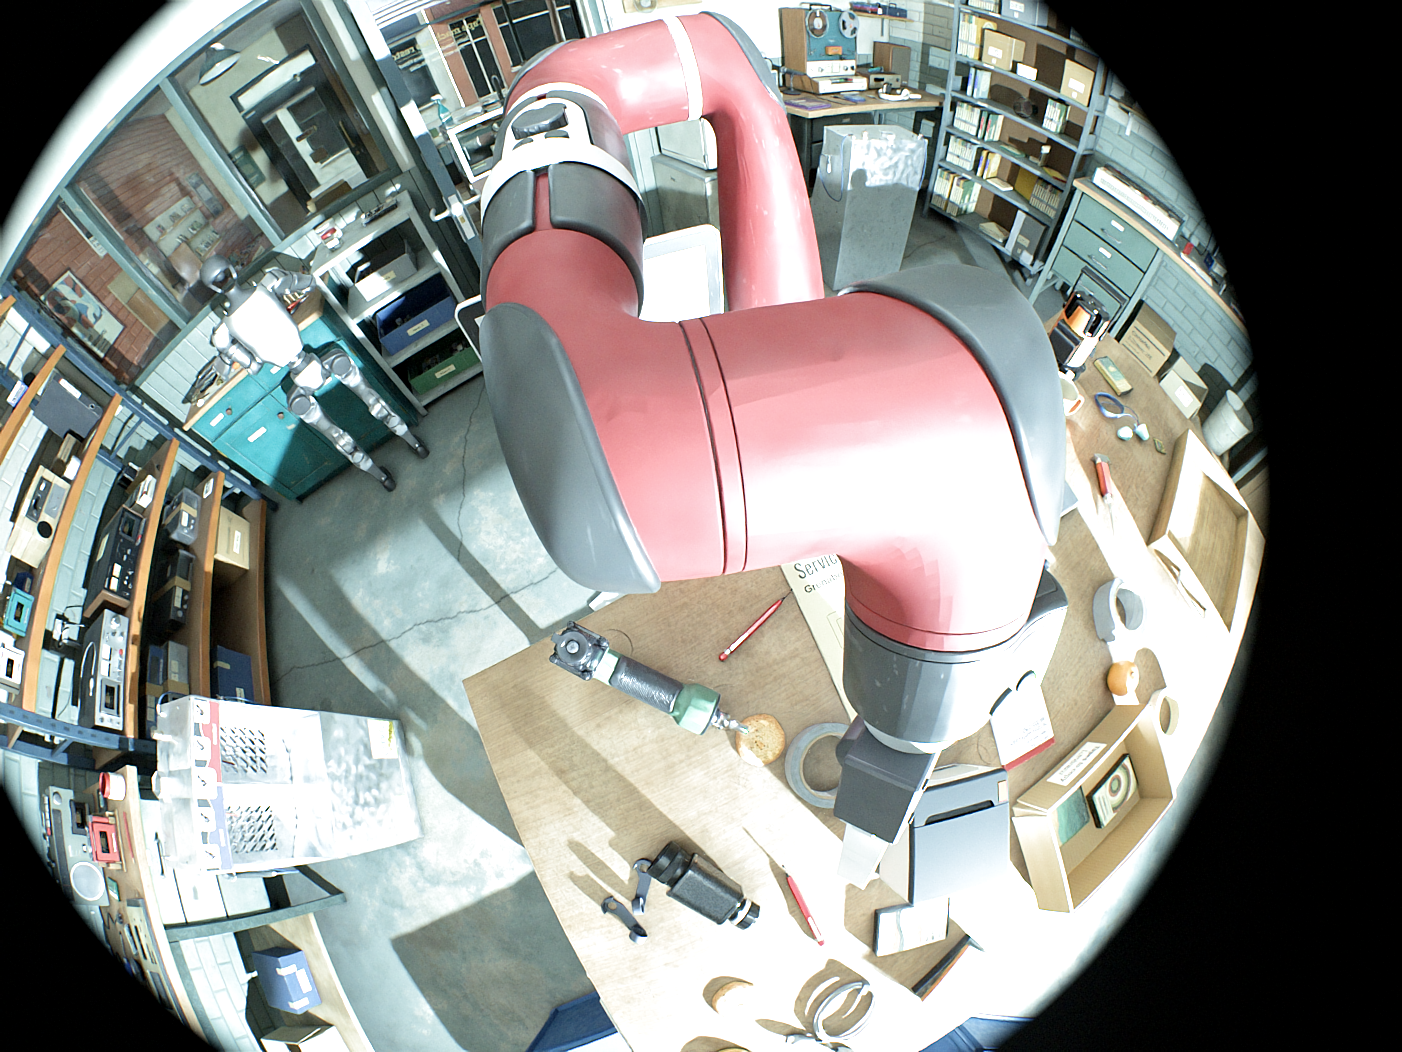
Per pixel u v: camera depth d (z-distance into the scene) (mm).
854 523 106
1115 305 1072
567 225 144
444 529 1801
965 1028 385
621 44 235
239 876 612
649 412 104
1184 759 229
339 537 1942
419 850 1180
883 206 1530
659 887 444
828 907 376
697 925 406
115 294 1532
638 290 177
